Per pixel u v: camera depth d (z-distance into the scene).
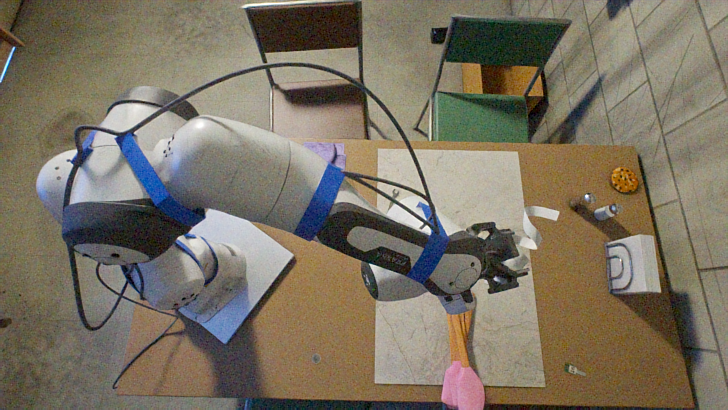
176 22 2.197
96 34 2.165
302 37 1.345
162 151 0.375
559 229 1.054
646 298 0.995
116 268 1.737
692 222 0.965
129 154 0.360
